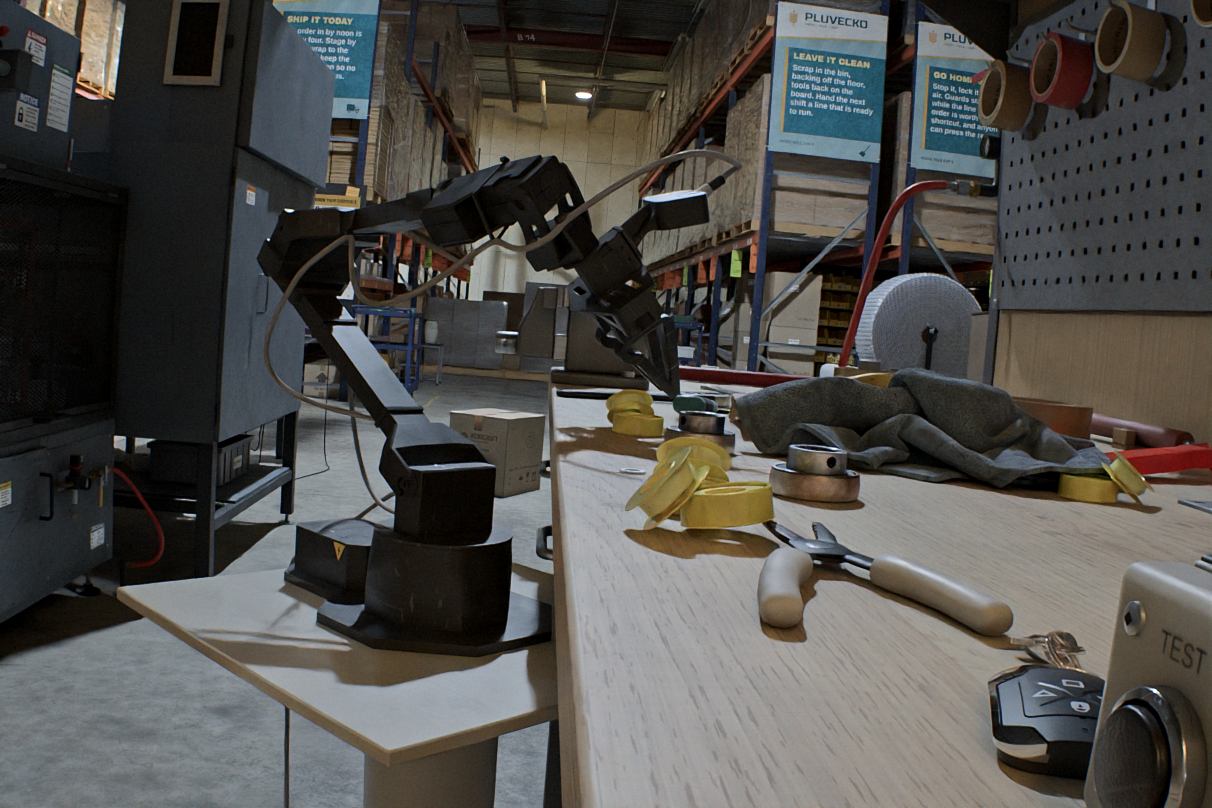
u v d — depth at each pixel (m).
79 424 2.954
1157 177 1.170
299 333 4.414
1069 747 0.216
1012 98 1.505
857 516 0.547
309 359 11.636
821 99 9.947
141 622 2.999
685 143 16.750
